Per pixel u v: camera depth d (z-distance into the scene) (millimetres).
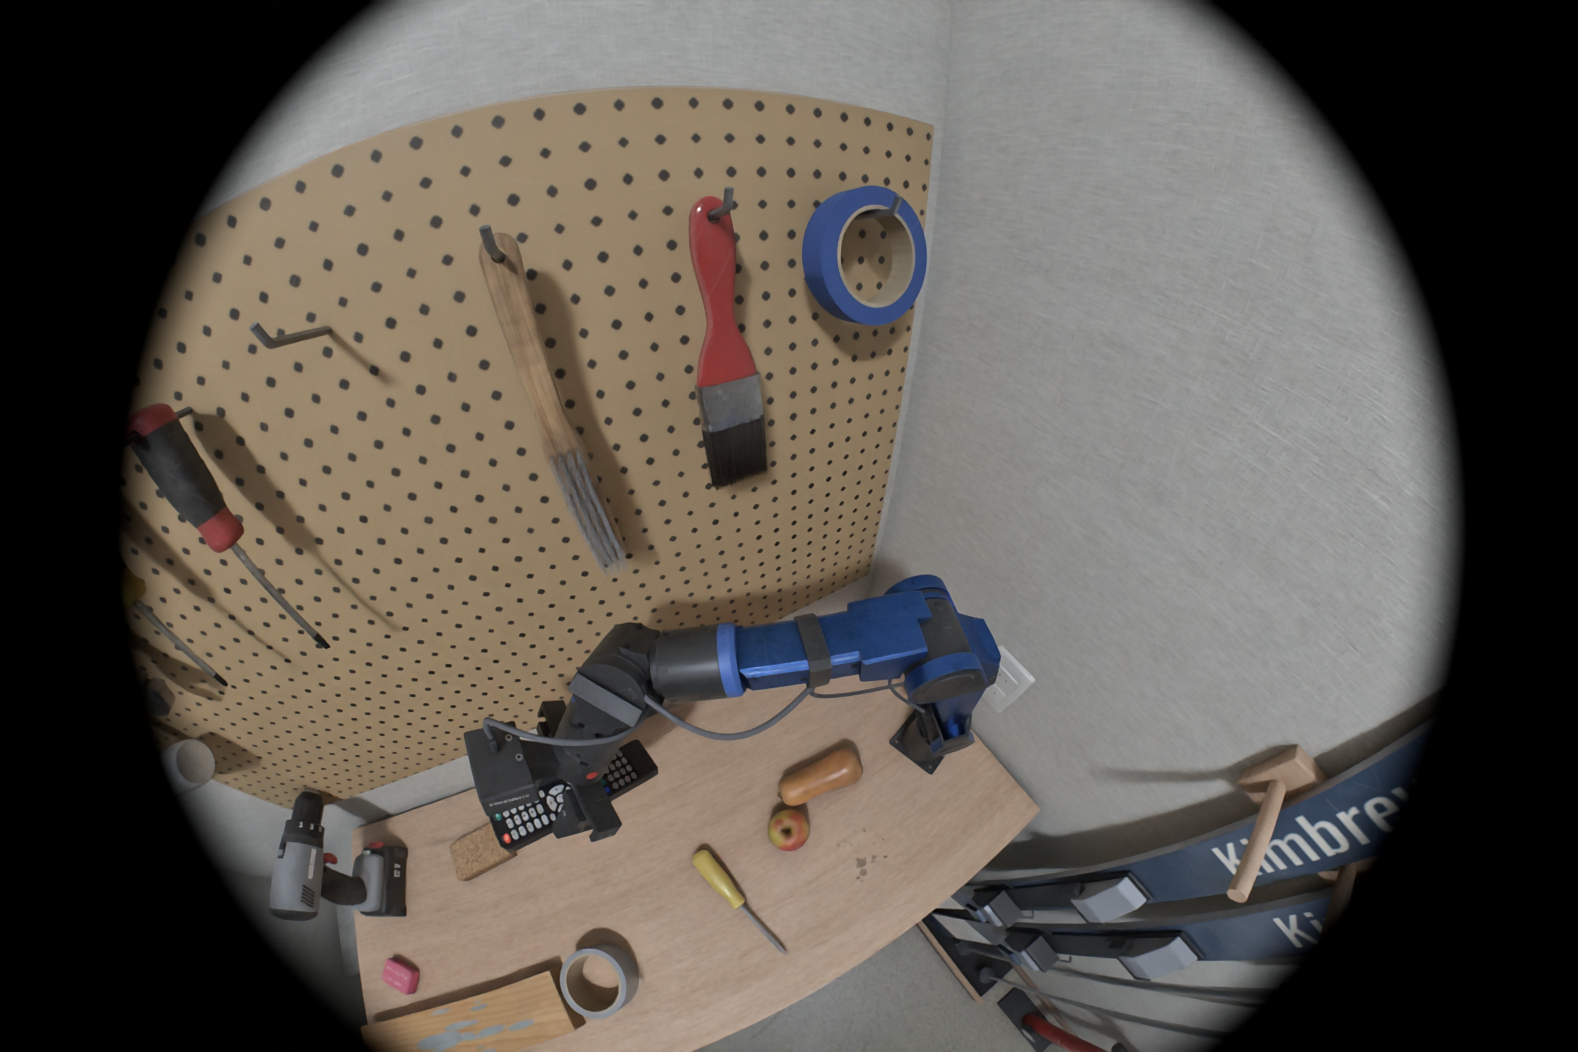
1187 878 223
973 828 475
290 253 102
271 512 161
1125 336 234
